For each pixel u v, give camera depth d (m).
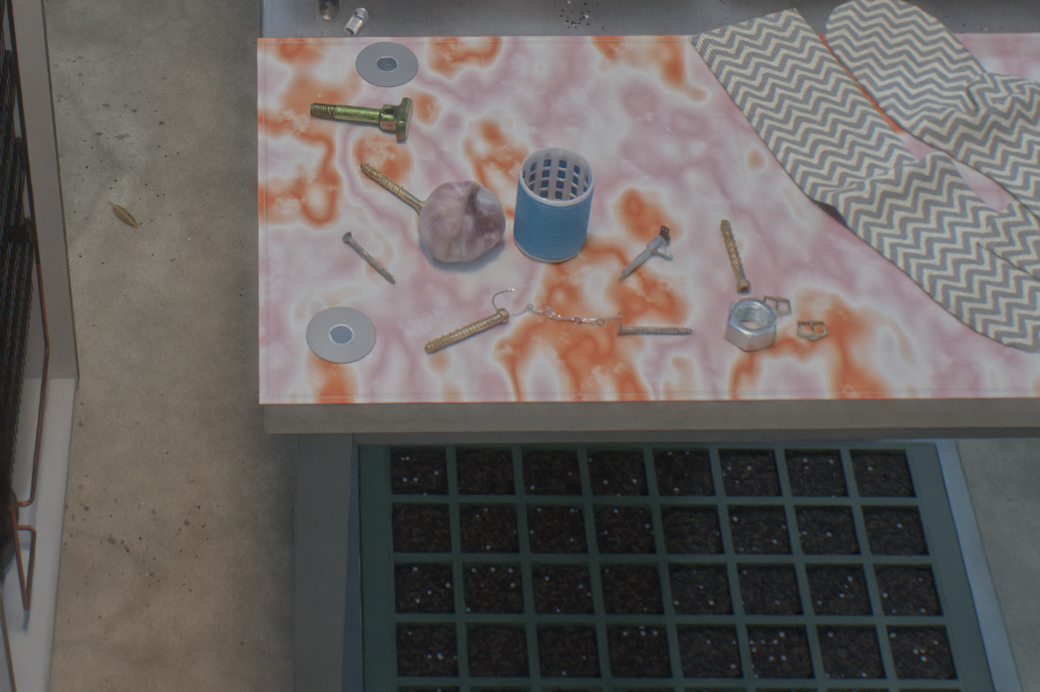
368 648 1.911
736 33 1.624
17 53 2.061
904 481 2.037
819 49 1.613
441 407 1.402
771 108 1.571
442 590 1.955
